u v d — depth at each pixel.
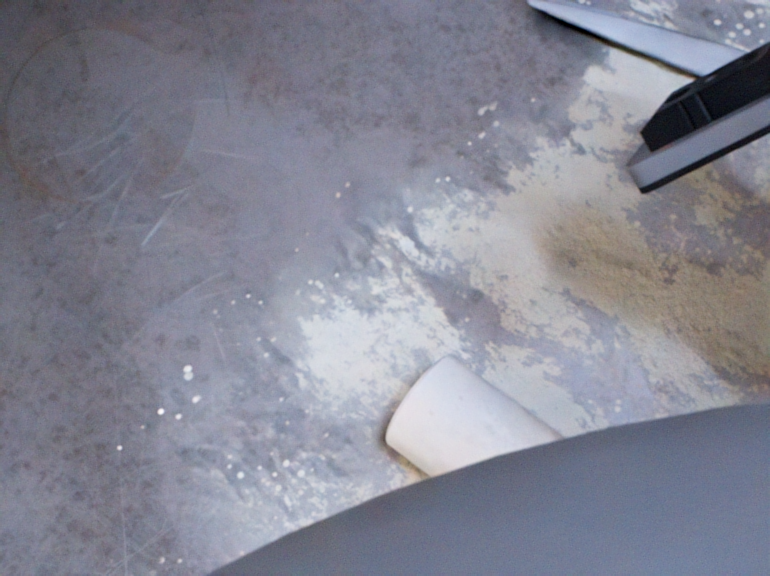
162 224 0.666
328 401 0.649
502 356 0.650
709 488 0.079
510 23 0.677
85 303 0.660
